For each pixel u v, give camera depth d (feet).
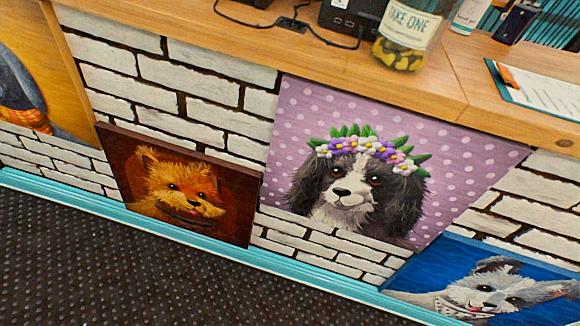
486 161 1.893
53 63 2.250
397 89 1.674
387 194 2.318
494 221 2.338
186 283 3.485
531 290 2.691
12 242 3.465
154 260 3.607
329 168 2.282
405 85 1.646
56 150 3.220
